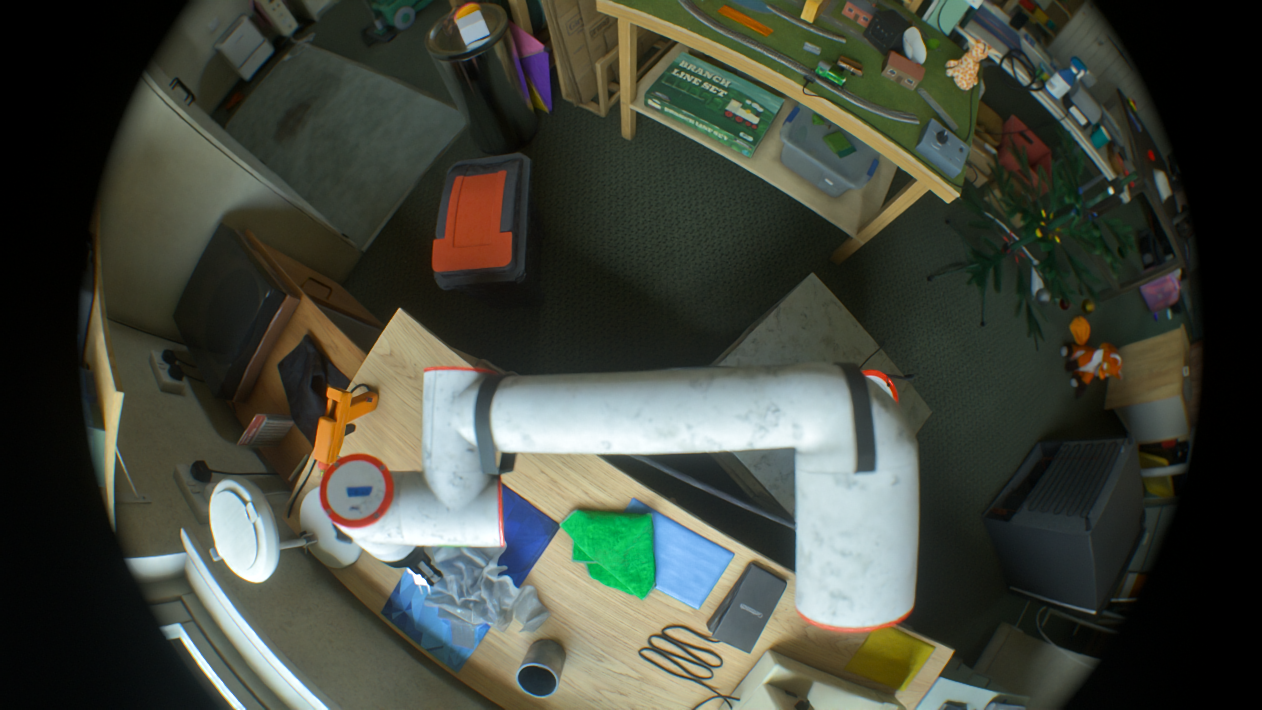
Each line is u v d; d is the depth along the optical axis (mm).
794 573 686
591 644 651
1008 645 1119
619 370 1501
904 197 1072
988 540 1361
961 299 1591
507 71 1279
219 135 848
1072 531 847
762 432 335
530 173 1187
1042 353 1547
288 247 1180
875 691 601
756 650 650
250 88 1858
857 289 1585
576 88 1627
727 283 1577
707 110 1386
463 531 355
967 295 1596
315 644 488
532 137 1690
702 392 345
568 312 1542
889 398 321
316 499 668
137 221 532
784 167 1426
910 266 1615
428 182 1655
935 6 1013
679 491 1416
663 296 1561
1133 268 1709
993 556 1344
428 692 576
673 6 998
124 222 479
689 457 1442
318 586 634
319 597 607
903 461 291
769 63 953
